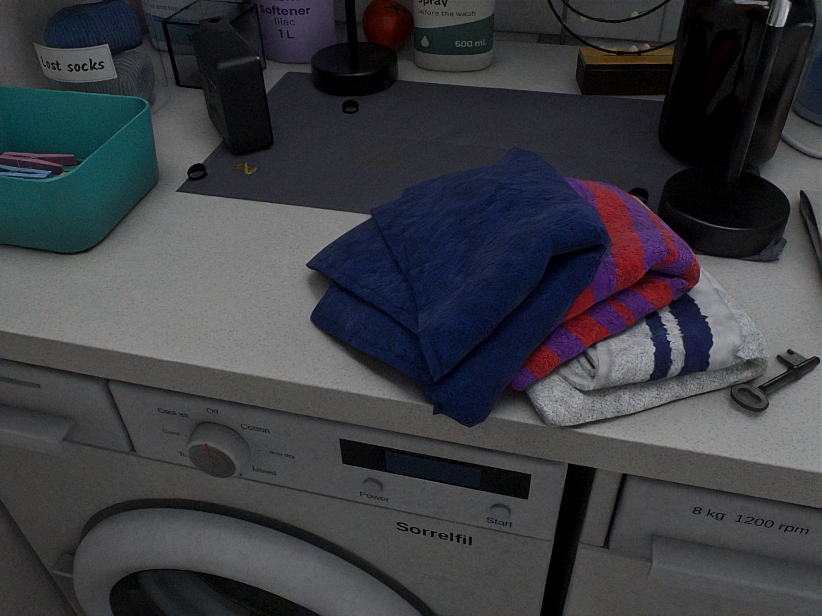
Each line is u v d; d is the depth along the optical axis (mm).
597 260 435
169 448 646
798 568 526
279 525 709
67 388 626
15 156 710
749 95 534
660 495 521
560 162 691
